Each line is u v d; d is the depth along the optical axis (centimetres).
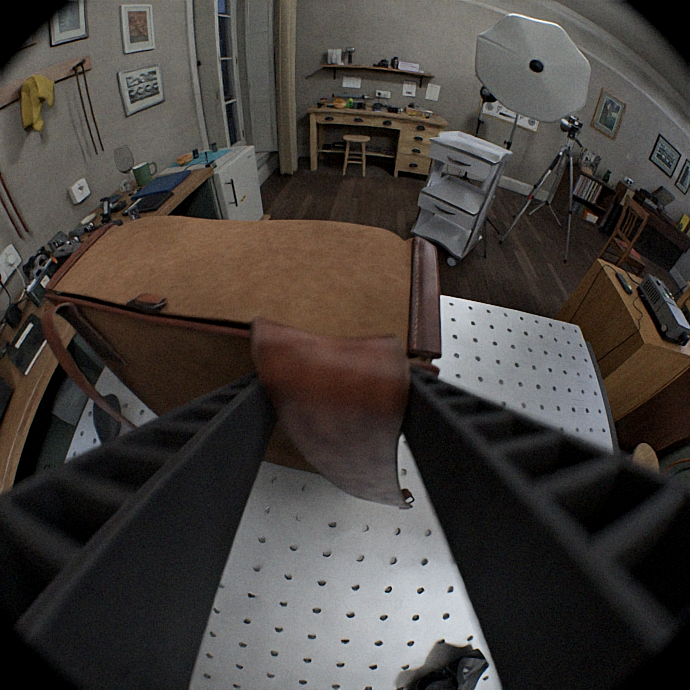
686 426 65.9
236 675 20.2
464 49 178.7
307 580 32.6
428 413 6.4
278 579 32.3
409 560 34.9
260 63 171.3
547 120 106.9
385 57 206.3
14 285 50.5
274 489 41.0
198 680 17.7
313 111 230.5
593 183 240.6
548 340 61.6
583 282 95.3
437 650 24.8
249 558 33.9
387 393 8.1
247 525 37.1
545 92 89.8
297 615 28.9
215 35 88.3
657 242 252.9
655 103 112.6
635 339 64.2
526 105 105.3
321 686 20.6
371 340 8.6
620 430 117.6
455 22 151.4
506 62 87.3
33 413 34.8
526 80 89.4
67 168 59.9
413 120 230.9
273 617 28.3
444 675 20.0
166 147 117.5
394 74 223.4
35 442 46.7
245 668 21.5
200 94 122.9
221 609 27.8
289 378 8.2
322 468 13.6
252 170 136.4
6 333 43.0
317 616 29.0
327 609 29.9
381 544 36.6
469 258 204.5
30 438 46.8
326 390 8.3
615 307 75.3
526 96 99.4
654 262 282.7
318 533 37.3
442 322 62.8
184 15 66.1
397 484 14.1
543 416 49.6
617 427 120.9
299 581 32.4
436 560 34.8
